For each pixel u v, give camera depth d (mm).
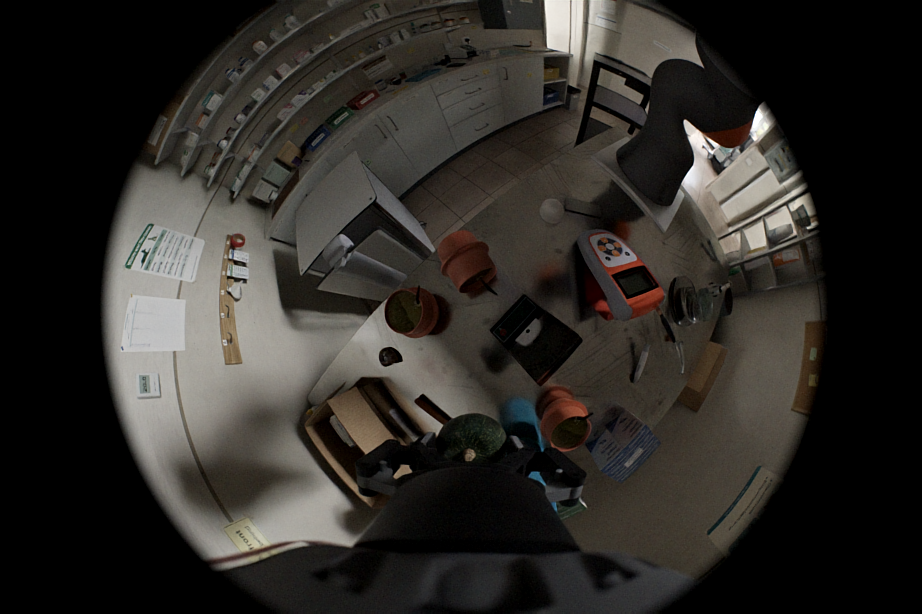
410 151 1056
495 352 389
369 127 694
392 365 434
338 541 149
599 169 357
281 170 645
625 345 328
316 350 730
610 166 336
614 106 518
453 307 413
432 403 408
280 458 252
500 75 666
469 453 138
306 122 544
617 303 242
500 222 405
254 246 600
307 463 324
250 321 440
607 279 261
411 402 418
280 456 257
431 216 1436
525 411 366
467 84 692
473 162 1405
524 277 387
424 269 433
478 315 401
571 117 1228
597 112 1147
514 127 1356
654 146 174
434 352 415
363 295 860
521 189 400
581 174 369
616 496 552
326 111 581
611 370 332
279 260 783
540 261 382
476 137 1256
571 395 348
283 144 547
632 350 322
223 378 217
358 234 629
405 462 117
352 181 558
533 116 1306
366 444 312
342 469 335
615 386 325
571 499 61
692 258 274
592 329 350
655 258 316
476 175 1388
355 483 326
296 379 529
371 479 72
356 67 365
